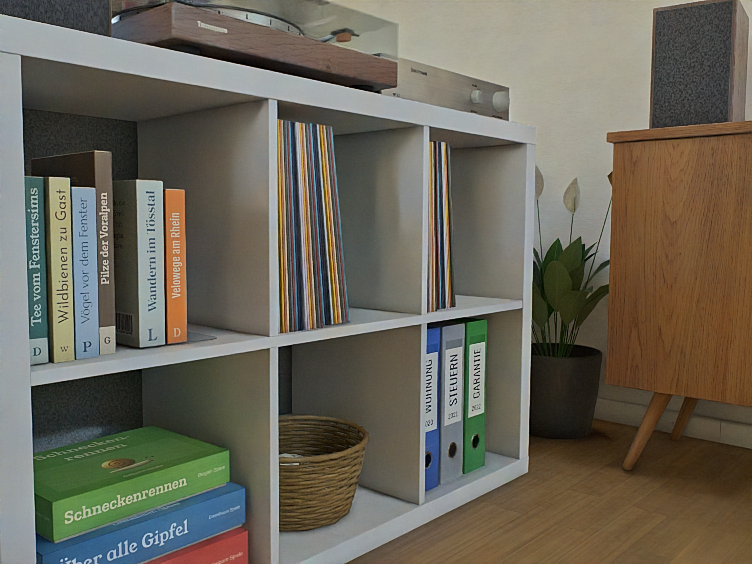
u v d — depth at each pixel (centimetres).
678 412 192.2
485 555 121.2
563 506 142.6
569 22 207.5
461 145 159.0
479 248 163.3
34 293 81.7
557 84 211.0
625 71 197.3
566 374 182.6
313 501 119.4
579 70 206.2
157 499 97.8
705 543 126.2
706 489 152.2
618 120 199.4
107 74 85.3
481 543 125.8
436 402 140.8
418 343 131.0
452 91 142.7
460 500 142.3
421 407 131.7
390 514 128.7
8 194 75.5
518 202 155.9
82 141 119.6
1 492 76.7
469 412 149.7
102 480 93.8
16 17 82.8
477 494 146.8
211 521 102.2
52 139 115.8
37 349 82.3
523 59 218.0
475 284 164.5
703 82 153.8
